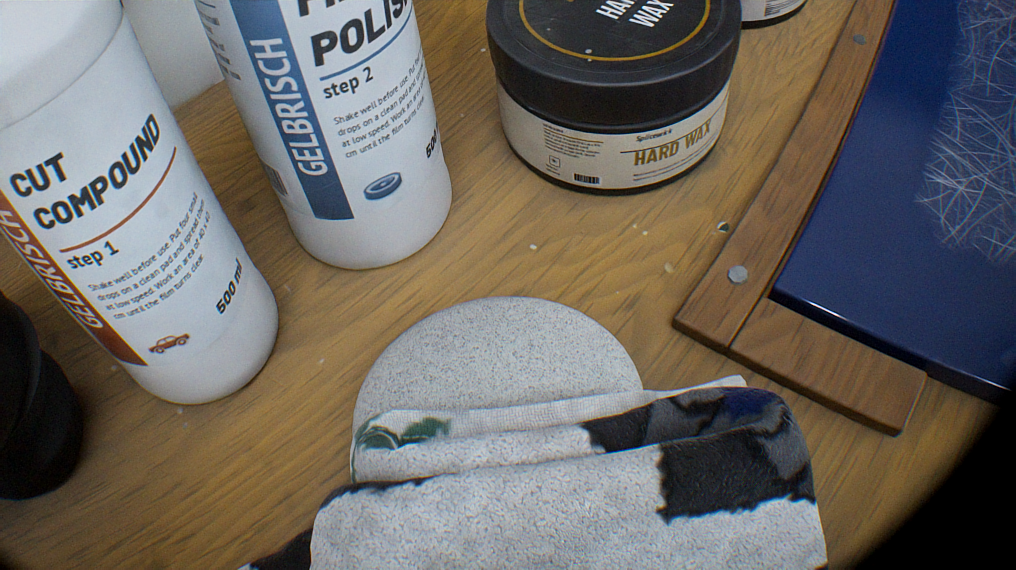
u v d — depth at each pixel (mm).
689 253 197
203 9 169
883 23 260
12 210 119
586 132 212
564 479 108
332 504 114
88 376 181
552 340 159
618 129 207
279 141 185
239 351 173
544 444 121
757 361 149
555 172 231
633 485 104
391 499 110
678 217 211
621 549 98
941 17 247
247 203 254
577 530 100
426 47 328
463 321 170
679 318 170
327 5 162
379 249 211
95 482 142
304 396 175
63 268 130
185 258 152
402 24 185
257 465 153
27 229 122
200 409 171
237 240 187
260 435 163
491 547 100
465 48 321
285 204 211
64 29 117
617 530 99
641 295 187
